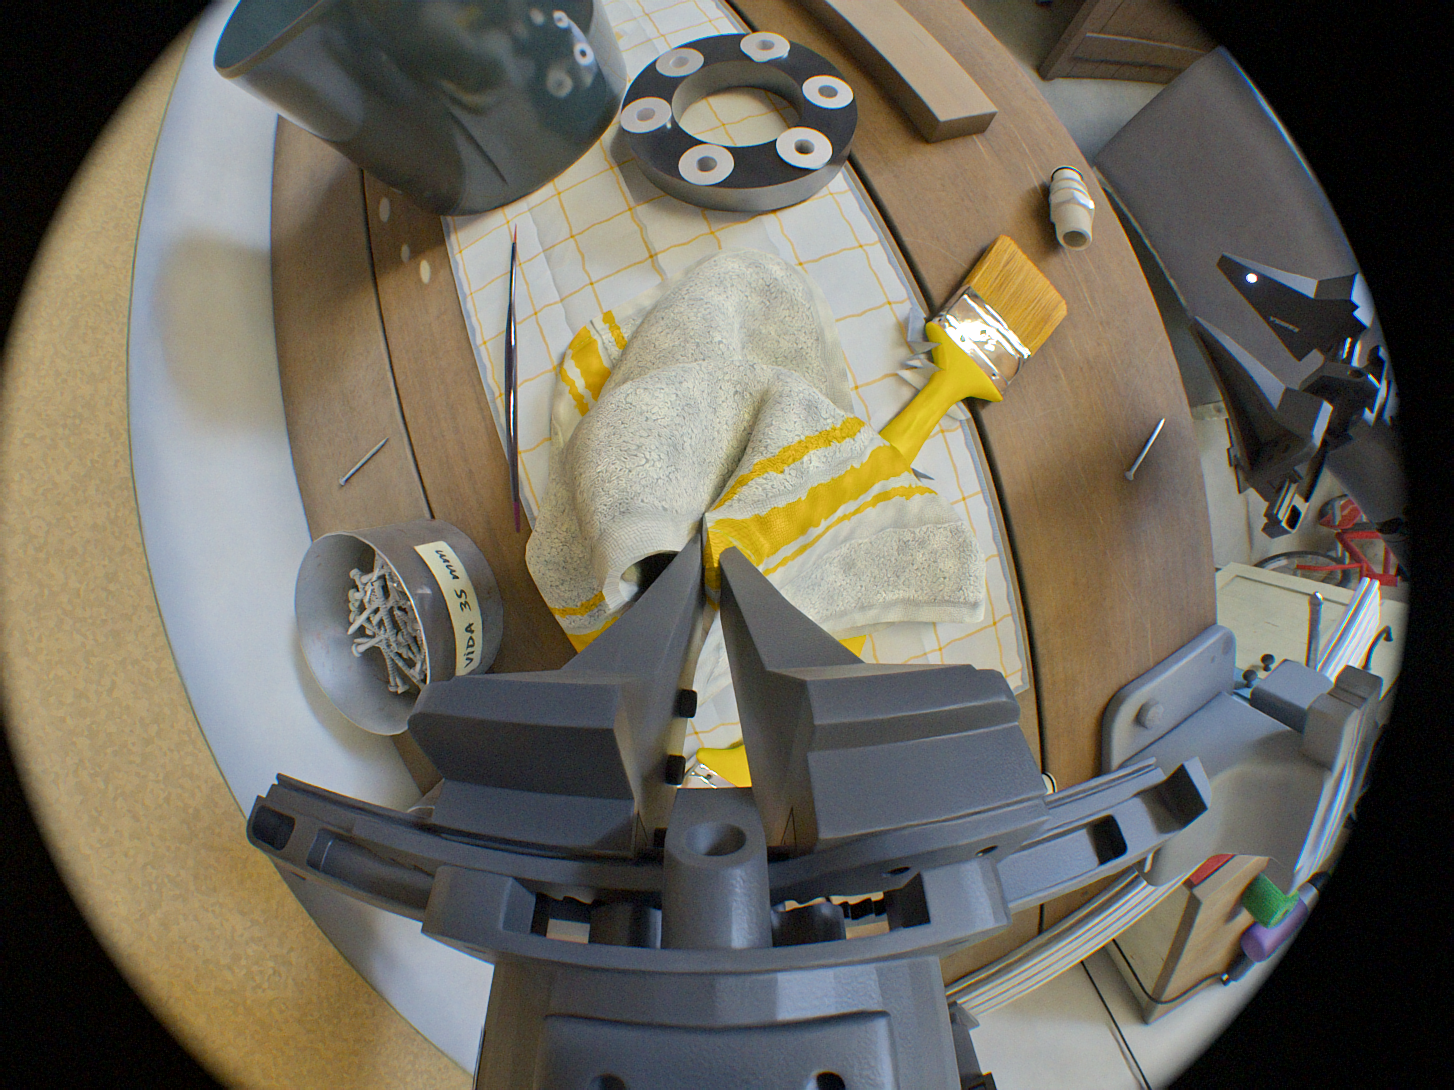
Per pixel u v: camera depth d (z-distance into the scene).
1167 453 0.183
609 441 0.119
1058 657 0.208
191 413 0.178
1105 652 0.203
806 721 0.051
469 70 0.115
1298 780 0.090
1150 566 0.193
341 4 0.058
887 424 0.206
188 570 0.163
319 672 0.195
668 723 0.082
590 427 0.129
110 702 0.085
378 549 0.175
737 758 0.224
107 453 0.102
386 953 0.179
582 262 0.216
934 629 0.215
